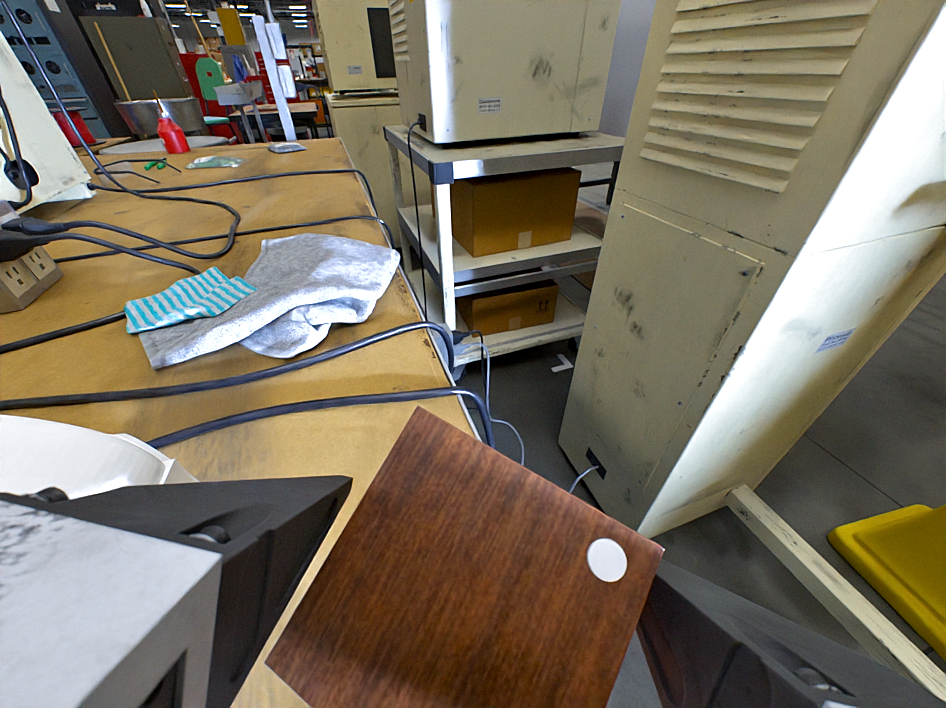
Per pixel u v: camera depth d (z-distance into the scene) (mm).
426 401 303
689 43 477
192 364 349
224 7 5329
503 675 77
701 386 578
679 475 704
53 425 120
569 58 950
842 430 1185
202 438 278
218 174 997
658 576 87
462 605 82
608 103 1301
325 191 834
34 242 419
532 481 89
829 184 374
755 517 835
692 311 560
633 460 783
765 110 412
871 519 914
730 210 475
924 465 1078
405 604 83
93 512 56
